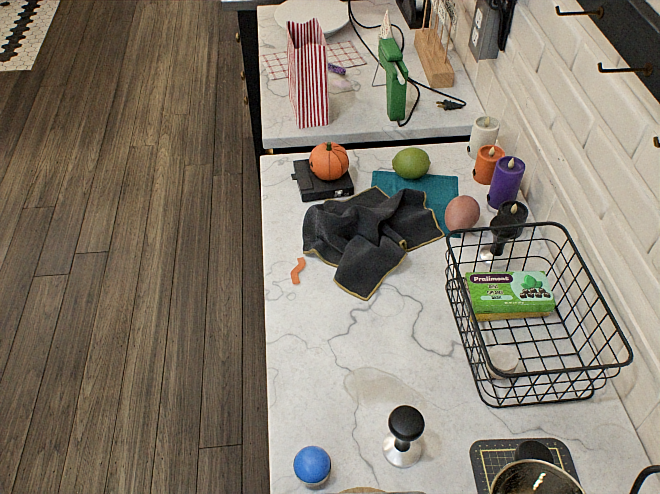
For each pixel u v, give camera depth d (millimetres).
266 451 1747
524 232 1062
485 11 1139
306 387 859
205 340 2008
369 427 818
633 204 782
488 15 1141
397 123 1272
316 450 750
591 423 819
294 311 950
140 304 2113
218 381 1903
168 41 3342
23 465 1731
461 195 1128
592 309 908
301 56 1153
